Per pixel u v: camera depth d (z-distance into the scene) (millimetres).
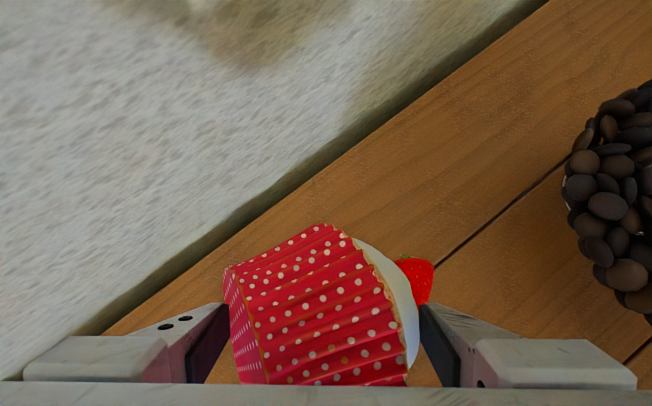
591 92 293
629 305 155
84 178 160
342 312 82
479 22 312
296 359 75
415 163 291
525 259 255
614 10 317
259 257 100
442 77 367
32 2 96
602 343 232
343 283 86
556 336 236
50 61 111
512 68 310
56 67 114
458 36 306
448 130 297
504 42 320
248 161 245
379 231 275
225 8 136
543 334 238
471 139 292
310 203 290
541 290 247
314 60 200
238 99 185
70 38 109
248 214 325
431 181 284
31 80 112
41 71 112
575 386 52
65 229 179
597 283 244
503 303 247
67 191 159
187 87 156
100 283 248
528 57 311
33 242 172
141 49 127
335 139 314
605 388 52
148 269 281
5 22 96
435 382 236
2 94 110
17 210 150
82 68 119
